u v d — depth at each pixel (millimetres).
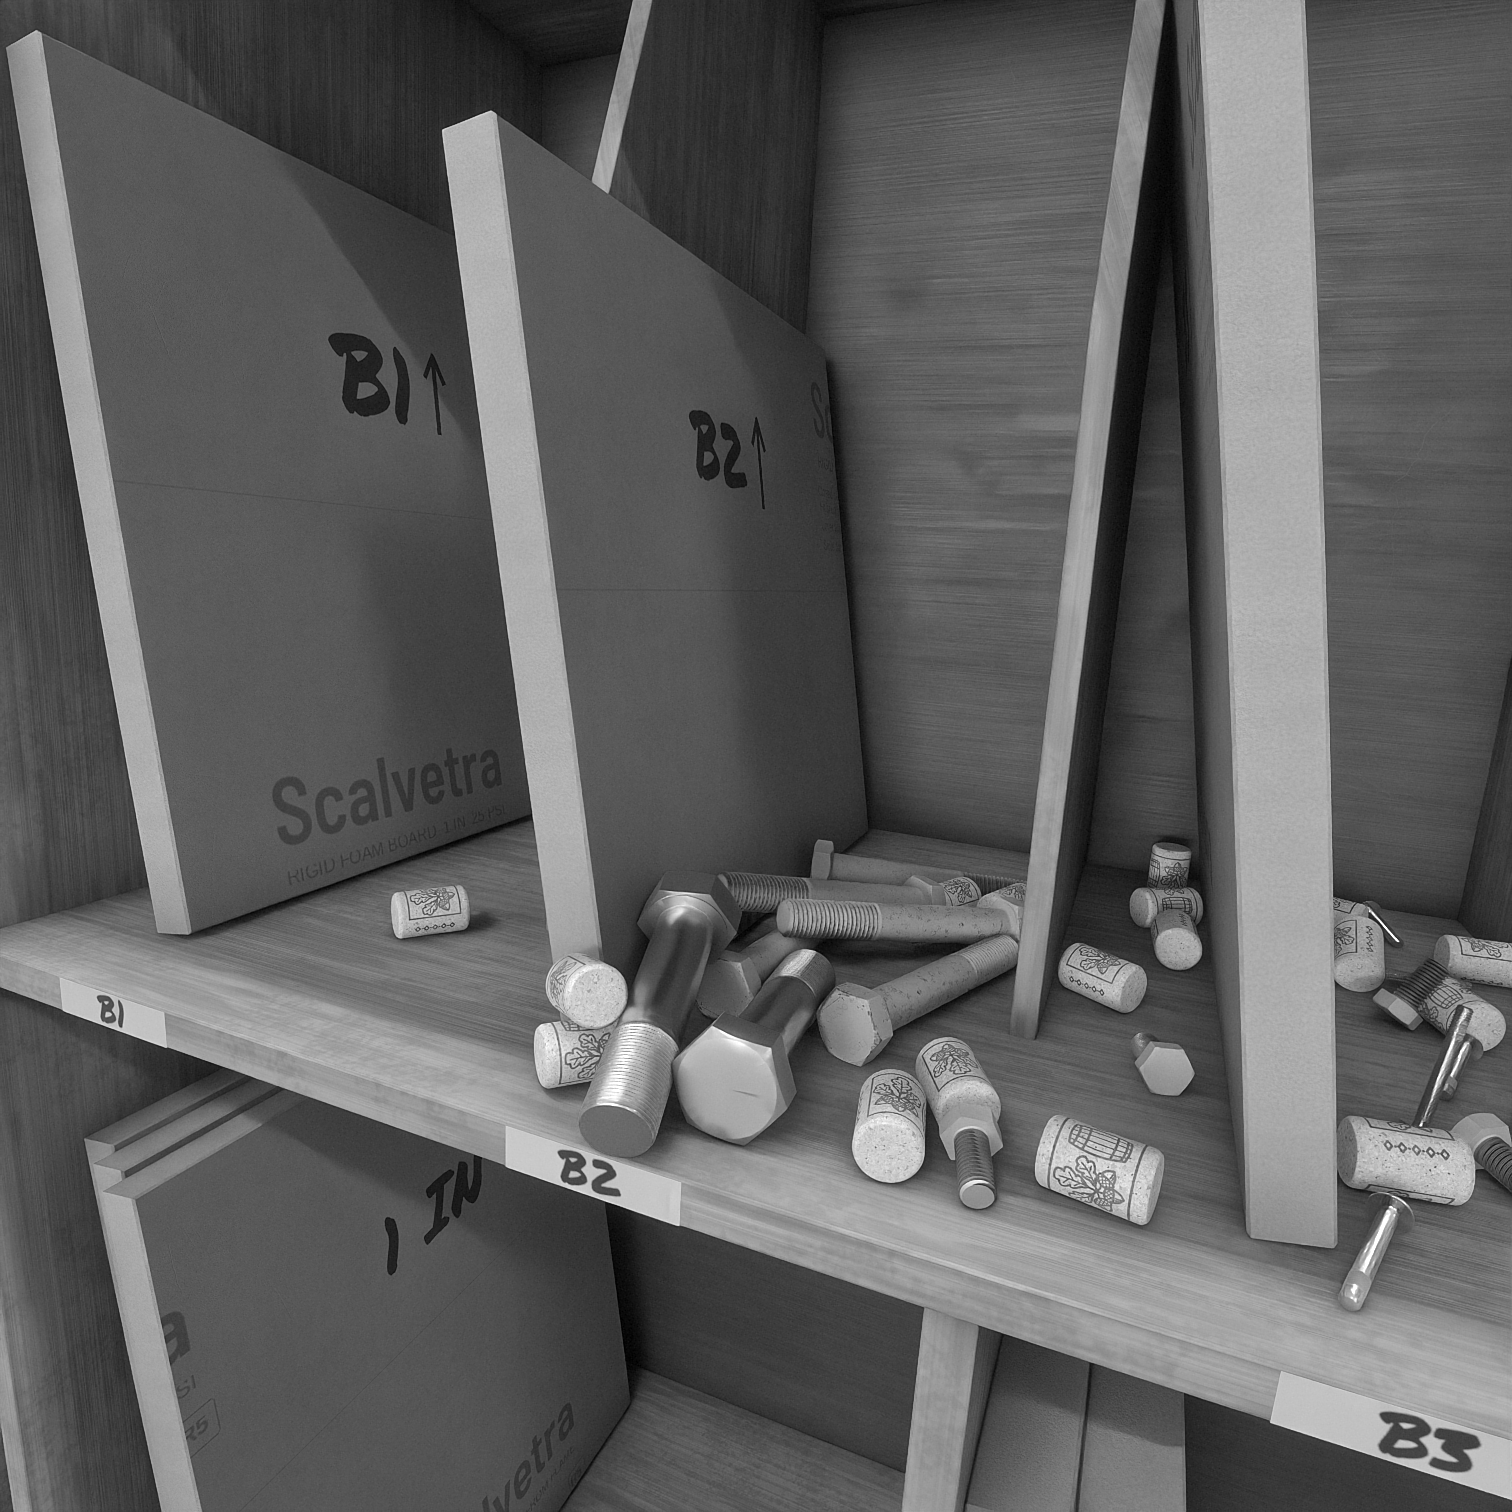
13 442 454
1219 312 263
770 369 593
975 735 723
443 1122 351
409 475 624
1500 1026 429
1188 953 506
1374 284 584
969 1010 450
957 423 692
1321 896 276
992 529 695
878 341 704
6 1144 491
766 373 586
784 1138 339
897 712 744
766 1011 368
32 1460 522
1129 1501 349
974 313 676
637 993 358
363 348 590
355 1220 609
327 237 566
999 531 693
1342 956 492
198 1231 510
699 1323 913
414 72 650
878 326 703
